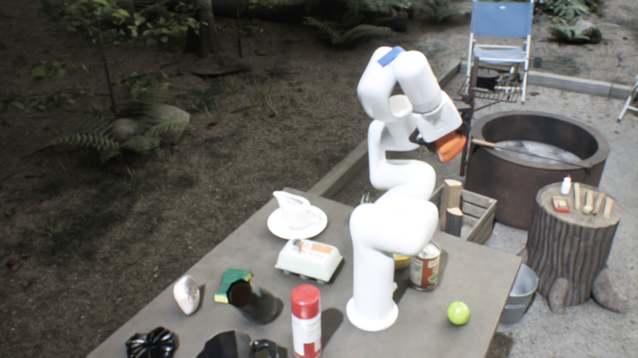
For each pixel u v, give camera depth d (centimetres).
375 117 125.1
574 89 508.2
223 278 142.4
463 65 551.5
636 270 288.4
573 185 275.7
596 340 247.0
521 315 254.9
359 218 118.2
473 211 315.3
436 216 125.4
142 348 122.9
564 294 263.0
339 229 165.0
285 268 144.4
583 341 246.5
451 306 128.9
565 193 268.4
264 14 666.2
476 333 128.2
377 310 128.0
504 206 320.0
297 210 159.4
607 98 493.4
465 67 551.4
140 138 364.0
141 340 124.5
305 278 144.9
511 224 322.5
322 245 147.0
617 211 255.0
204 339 127.6
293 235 159.3
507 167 308.3
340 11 666.4
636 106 477.9
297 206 168.1
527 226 318.7
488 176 321.3
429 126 127.7
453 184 300.2
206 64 542.2
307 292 116.0
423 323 131.2
